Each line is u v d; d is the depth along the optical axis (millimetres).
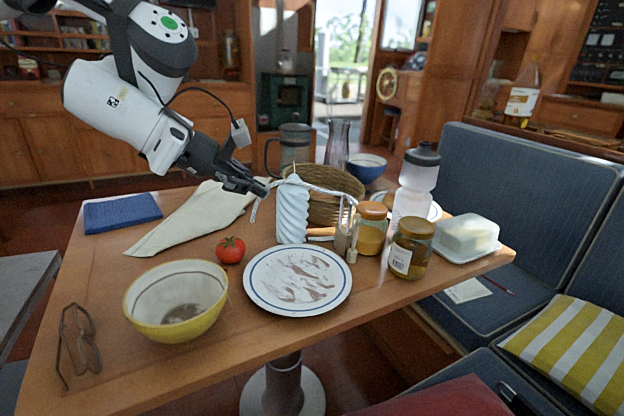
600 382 618
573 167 887
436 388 600
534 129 1125
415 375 1091
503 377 714
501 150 1065
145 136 465
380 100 3802
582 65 2385
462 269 616
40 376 373
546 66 3722
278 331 455
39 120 2102
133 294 421
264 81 2844
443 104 3119
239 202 793
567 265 946
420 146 574
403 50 3760
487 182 1130
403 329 1110
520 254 1064
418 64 3415
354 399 1074
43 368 382
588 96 2380
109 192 2409
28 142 2125
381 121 4053
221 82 2534
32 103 2048
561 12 3438
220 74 2925
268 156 2968
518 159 1019
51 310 464
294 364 912
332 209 687
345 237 612
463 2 2698
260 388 1078
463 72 3039
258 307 495
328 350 1247
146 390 366
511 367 755
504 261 665
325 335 469
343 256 632
